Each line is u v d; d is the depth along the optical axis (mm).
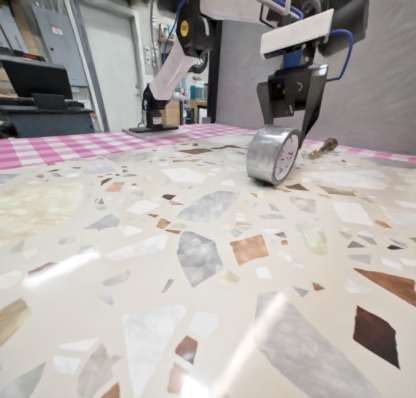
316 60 669
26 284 167
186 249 209
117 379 116
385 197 341
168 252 204
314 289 173
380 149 629
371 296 170
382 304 165
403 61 546
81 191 315
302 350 132
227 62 907
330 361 128
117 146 570
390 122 594
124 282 171
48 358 124
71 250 201
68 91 1520
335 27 309
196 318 146
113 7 2955
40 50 2662
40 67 1336
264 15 361
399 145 600
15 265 184
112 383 114
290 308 156
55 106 1464
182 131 757
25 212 258
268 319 148
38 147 521
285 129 316
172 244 215
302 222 263
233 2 394
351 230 252
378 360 131
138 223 246
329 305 160
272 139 313
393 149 611
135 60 3519
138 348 128
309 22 266
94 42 3067
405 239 242
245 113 927
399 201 330
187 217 262
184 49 498
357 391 117
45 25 2546
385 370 127
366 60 591
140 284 169
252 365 123
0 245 205
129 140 642
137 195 311
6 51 2046
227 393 112
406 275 193
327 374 122
